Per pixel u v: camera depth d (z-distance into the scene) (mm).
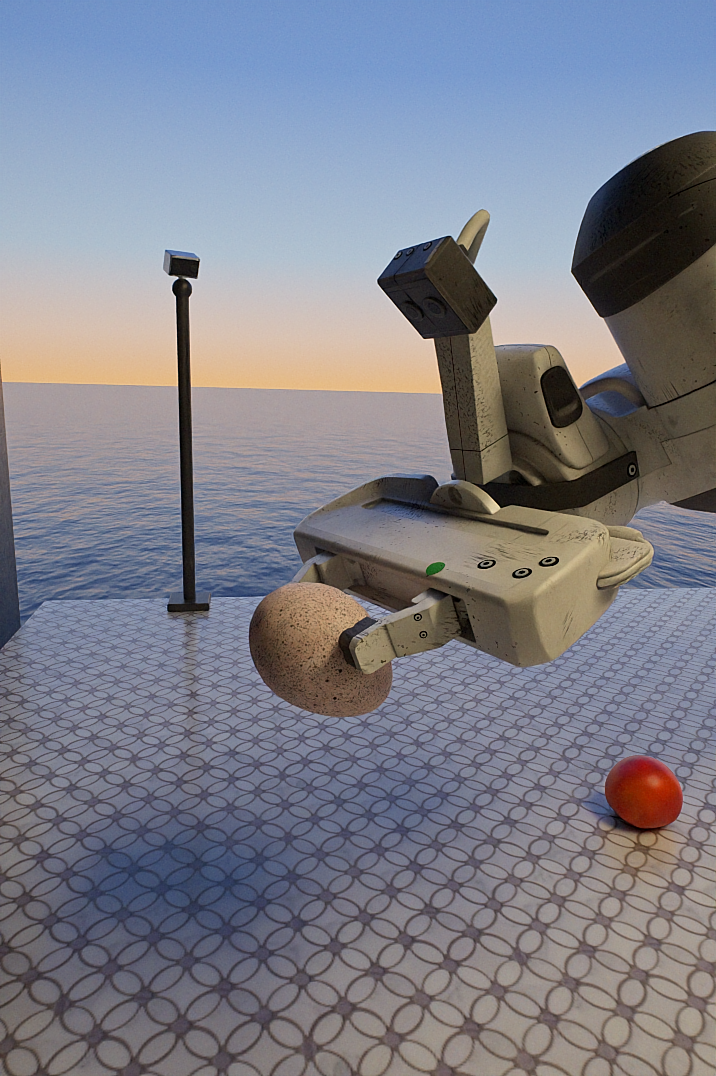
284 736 684
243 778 610
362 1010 387
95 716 714
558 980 410
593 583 301
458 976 411
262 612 331
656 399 365
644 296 339
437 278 326
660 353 347
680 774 636
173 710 732
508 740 689
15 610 1288
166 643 917
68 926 440
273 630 322
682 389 346
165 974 406
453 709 752
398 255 353
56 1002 386
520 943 437
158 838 527
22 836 525
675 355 341
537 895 478
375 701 340
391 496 431
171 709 734
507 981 408
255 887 479
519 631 284
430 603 312
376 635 310
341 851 518
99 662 850
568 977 412
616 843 536
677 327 335
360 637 307
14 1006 383
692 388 342
